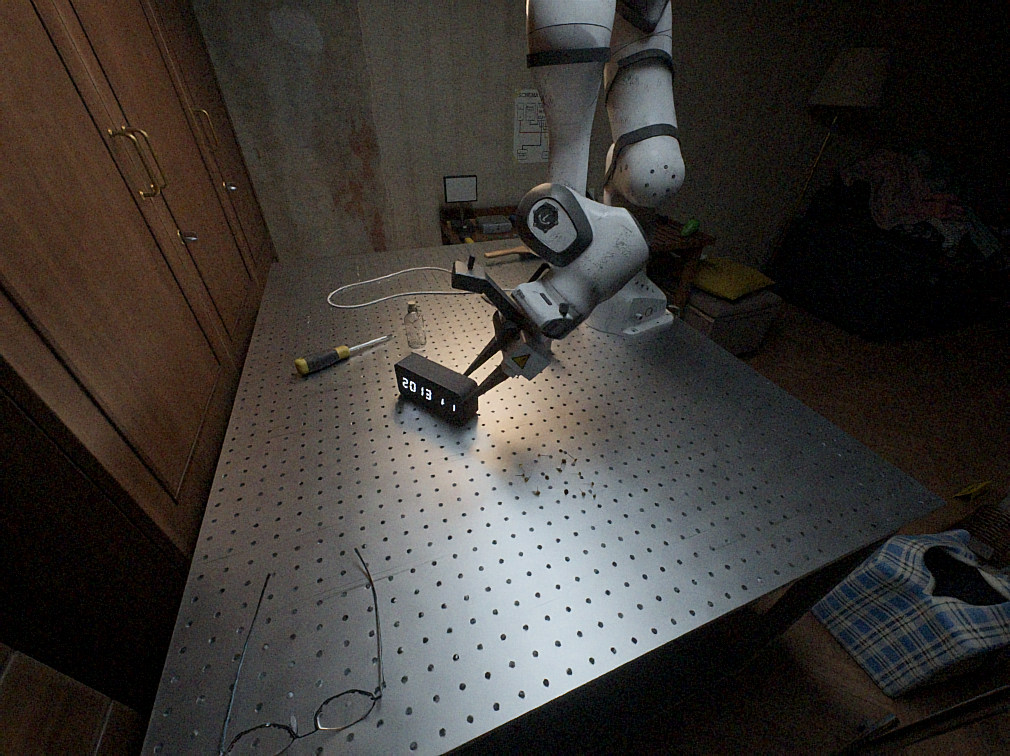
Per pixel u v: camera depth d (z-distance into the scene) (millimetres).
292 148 1599
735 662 933
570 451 610
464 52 1620
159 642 707
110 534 542
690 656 941
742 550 487
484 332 889
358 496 538
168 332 700
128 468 527
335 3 1407
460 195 1754
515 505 531
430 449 607
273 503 524
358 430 635
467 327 905
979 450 1819
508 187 2000
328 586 441
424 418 661
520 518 515
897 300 2283
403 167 1780
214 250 1005
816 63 2220
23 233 439
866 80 2017
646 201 684
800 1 1991
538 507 529
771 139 2404
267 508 518
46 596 563
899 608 1040
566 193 495
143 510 541
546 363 545
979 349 2534
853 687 1087
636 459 600
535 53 481
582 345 856
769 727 1015
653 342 872
